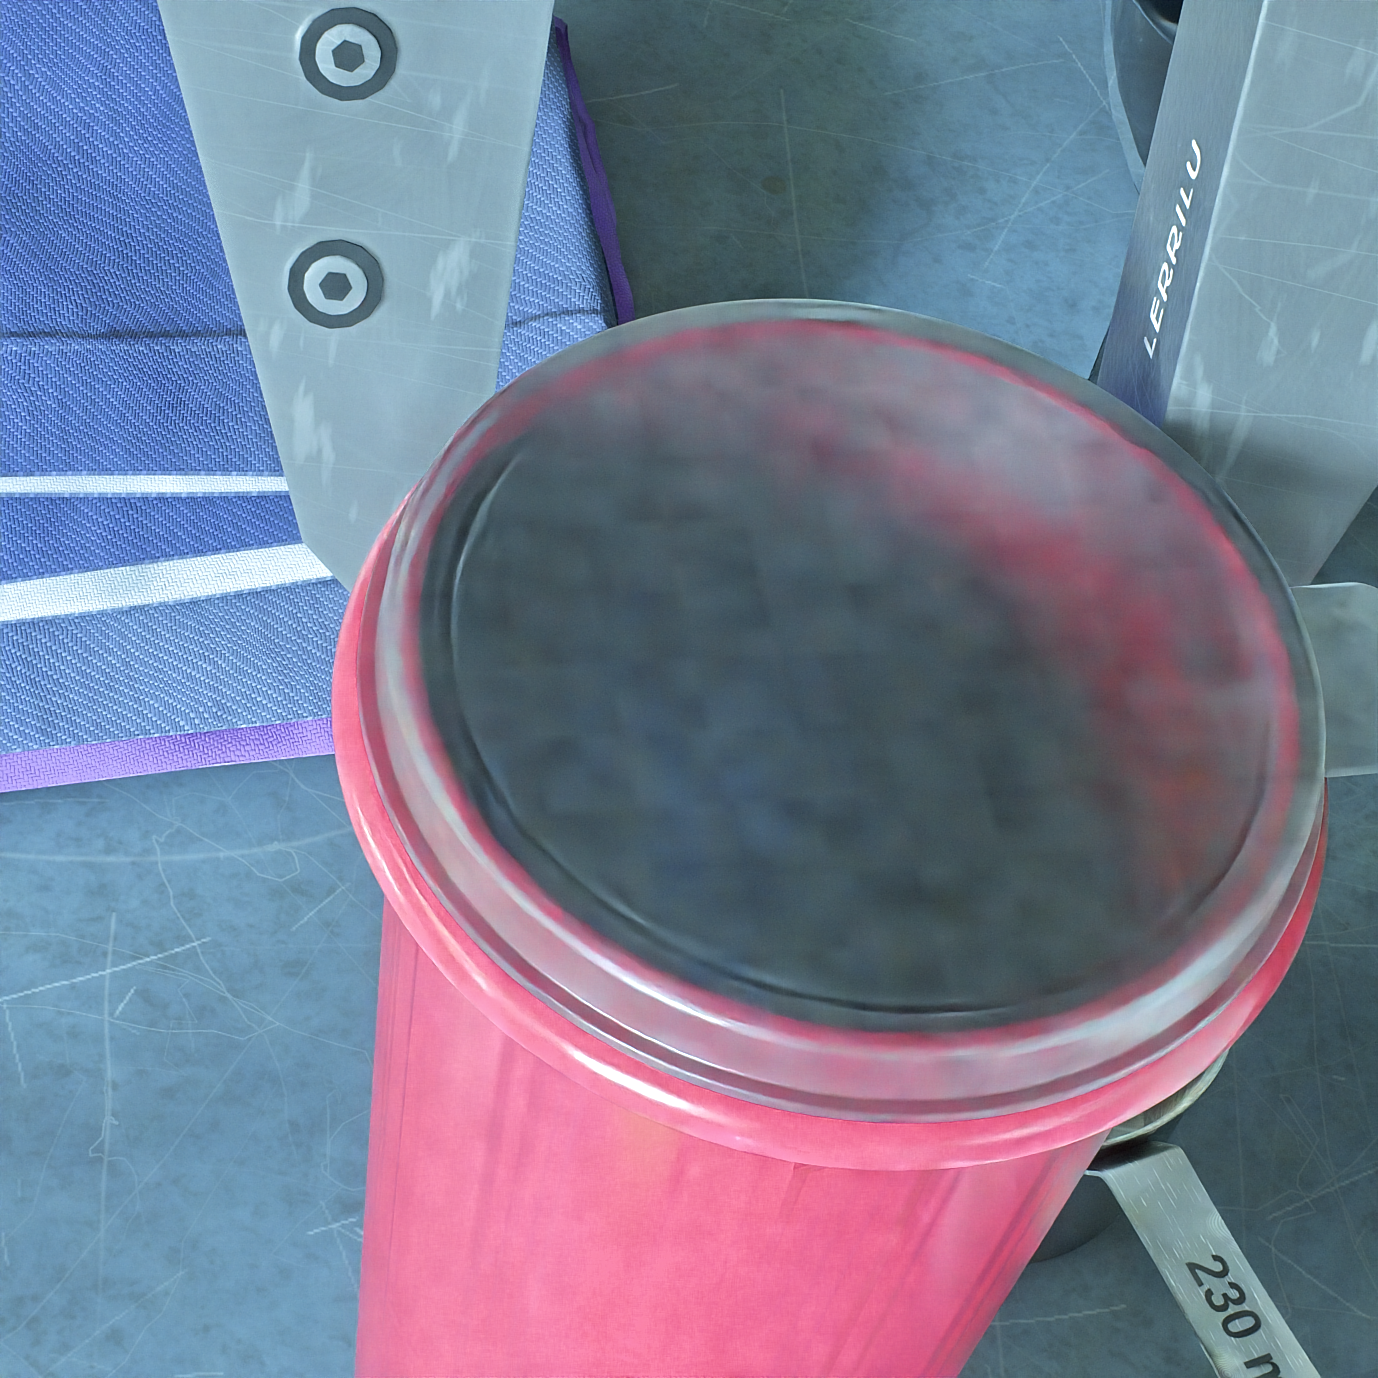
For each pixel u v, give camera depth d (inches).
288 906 23.03
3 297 23.78
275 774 23.57
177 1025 22.42
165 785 23.39
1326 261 14.33
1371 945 24.23
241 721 23.17
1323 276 14.36
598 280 24.17
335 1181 22.00
